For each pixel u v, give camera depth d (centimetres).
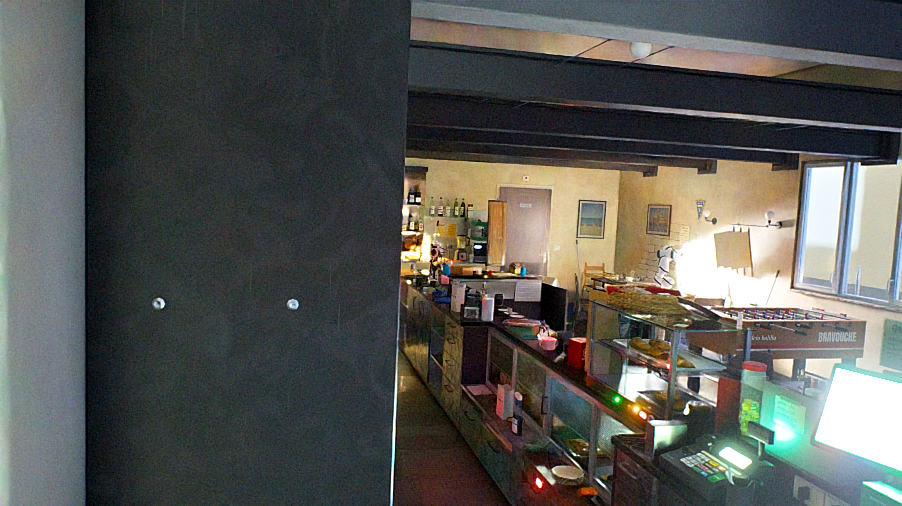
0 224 25.5
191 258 37.4
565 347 396.8
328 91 38.2
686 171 909.2
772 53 235.4
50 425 31.5
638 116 542.0
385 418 40.9
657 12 212.3
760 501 208.1
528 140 647.4
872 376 173.0
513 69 347.6
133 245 36.6
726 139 563.1
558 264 1081.6
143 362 37.3
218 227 37.5
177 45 36.1
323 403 39.9
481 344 498.5
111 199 36.1
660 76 367.8
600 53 676.5
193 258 37.4
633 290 320.0
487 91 345.6
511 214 1048.9
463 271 811.0
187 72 36.4
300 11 37.5
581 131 531.5
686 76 371.5
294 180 38.3
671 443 239.1
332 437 40.2
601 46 647.1
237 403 38.7
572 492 318.0
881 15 232.3
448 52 338.8
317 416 39.9
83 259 35.9
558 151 804.7
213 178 37.2
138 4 35.5
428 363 617.9
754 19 220.8
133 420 37.4
